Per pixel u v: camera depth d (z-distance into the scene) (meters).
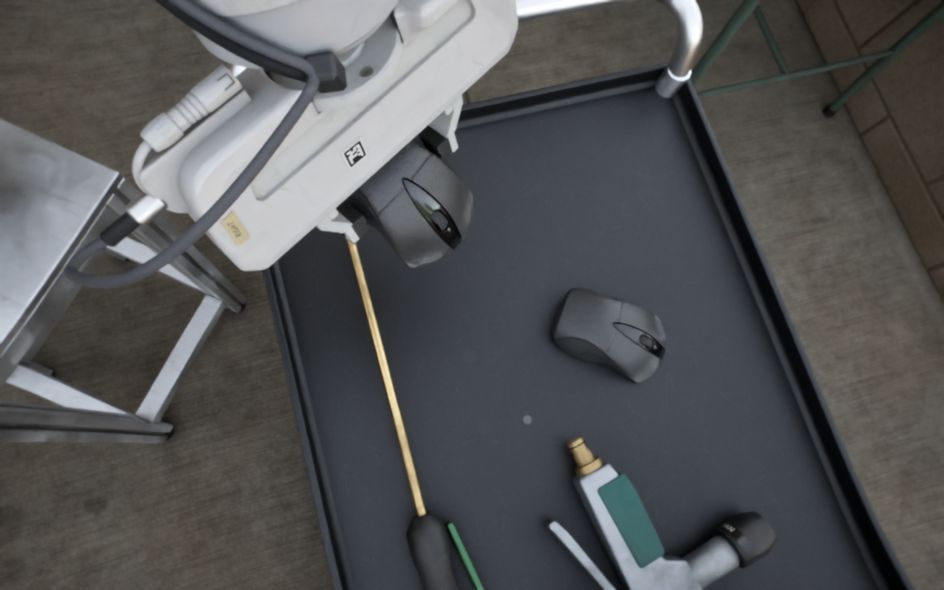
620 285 0.560
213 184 0.250
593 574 0.471
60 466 1.236
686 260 0.574
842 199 1.606
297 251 0.534
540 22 1.641
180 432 1.277
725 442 0.534
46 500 1.218
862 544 0.523
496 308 0.541
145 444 1.264
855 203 1.608
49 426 0.837
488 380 0.524
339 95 0.259
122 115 1.441
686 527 0.511
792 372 0.554
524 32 1.627
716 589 0.501
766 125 1.639
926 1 1.451
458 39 0.304
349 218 0.348
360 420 0.503
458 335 0.531
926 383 1.498
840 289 1.538
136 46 1.490
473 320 0.536
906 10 1.494
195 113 0.239
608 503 0.480
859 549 0.523
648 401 0.535
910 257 1.584
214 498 1.253
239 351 1.333
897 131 1.573
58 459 1.239
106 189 0.722
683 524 0.512
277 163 0.271
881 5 1.540
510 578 0.486
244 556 1.232
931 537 1.402
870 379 1.484
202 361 1.319
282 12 0.202
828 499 0.531
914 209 1.577
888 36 1.537
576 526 0.502
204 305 1.213
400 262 0.542
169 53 1.495
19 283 0.683
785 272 1.532
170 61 1.490
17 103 1.419
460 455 0.505
